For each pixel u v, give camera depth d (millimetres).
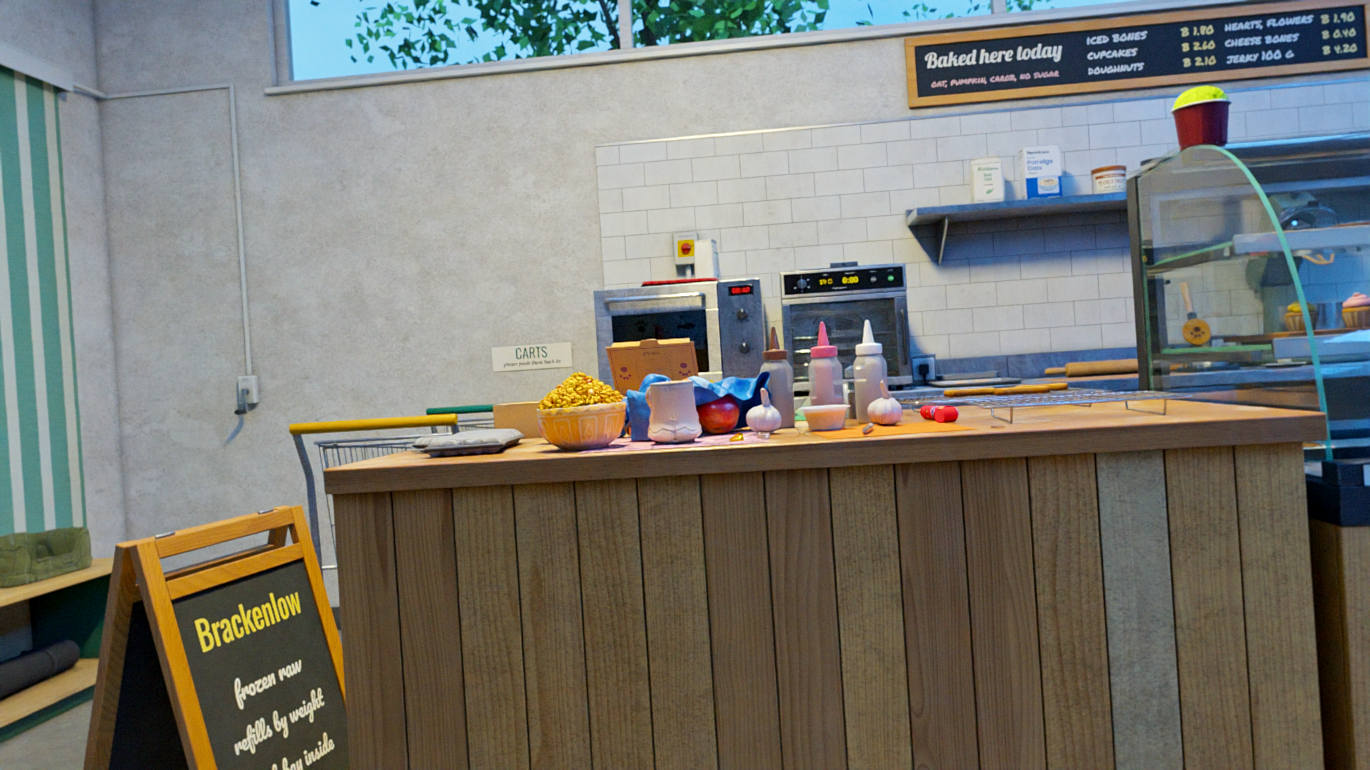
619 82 4072
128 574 1694
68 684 3341
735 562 1414
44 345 3839
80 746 2935
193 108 4243
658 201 4050
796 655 1406
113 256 4280
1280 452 1344
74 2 4170
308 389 4201
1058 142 3901
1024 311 3916
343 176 4183
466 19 9673
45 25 3991
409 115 4155
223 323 4235
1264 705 1348
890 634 1394
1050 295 3907
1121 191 3695
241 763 1745
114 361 4277
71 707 3310
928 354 3814
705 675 1418
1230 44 3833
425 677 1457
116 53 4275
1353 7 3791
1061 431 1347
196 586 1763
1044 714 1376
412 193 4155
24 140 3812
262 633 1893
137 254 4270
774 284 4007
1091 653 1369
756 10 6588
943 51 3934
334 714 2017
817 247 3991
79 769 2746
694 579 1419
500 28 7922
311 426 2447
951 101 3924
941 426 1506
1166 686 1360
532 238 4108
